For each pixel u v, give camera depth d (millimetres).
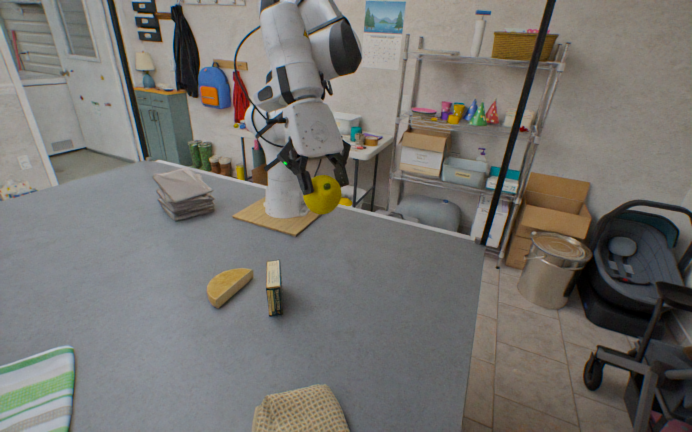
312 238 1122
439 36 2317
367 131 2776
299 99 645
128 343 706
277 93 607
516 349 1753
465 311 850
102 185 1401
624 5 1890
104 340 709
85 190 1349
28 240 1017
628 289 1973
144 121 3501
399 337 762
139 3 3164
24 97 2630
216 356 689
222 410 591
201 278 906
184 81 3151
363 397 628
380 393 637
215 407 595
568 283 1956
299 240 1106
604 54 2008
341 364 690
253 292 868
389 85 2584
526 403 1485
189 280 896
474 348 1743
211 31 3024
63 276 881
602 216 2201
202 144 3480
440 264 1029
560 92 2168
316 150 606
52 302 797
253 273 938
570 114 2194
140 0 3146
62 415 553
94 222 1133
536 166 2397
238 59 3027
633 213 2049
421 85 2491
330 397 587
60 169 3569
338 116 2809
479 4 2155
